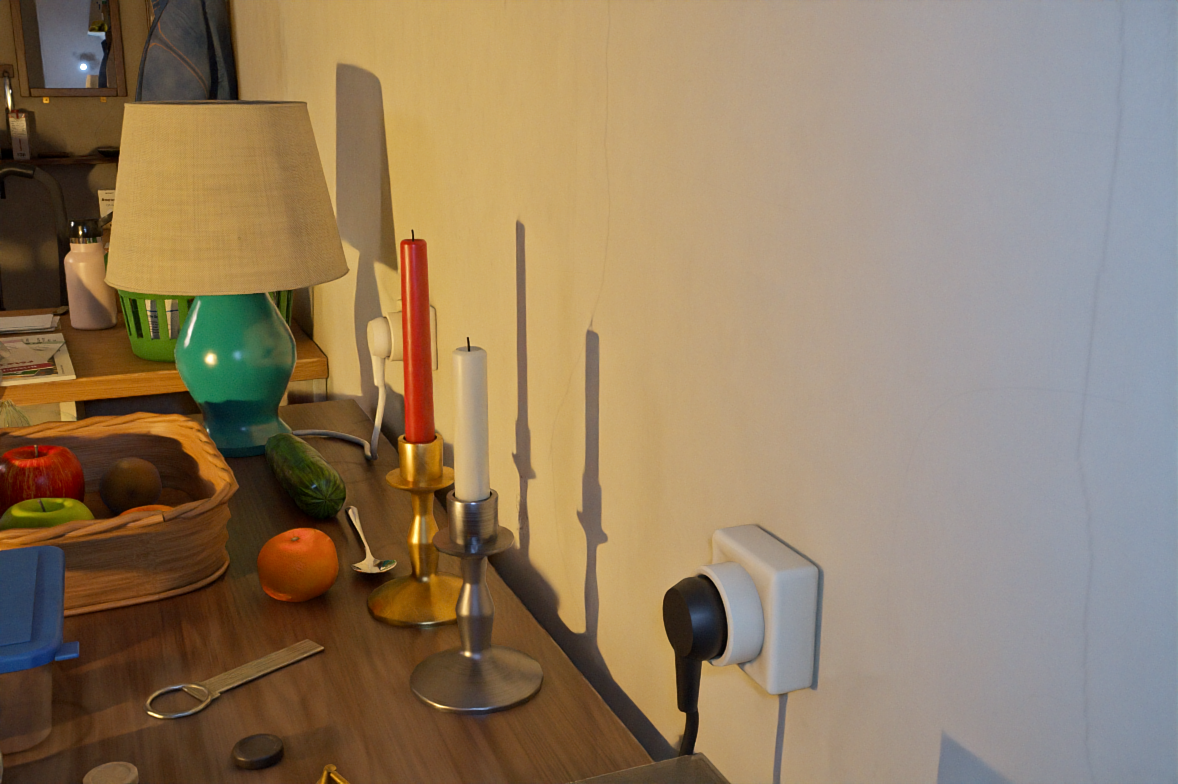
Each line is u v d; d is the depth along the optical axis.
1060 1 0.380
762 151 0.557
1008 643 0.432
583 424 0.804
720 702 0.653
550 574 0.898
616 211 0.720
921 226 0.455
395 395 1.334
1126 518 0.375
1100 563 0.387
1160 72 0.347
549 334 0.850
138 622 0.869
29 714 0.744
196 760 0.695
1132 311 0.365
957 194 0.434
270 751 0.690
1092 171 0.374
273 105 1.144
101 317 1.890
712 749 0.667
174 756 0.699
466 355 0.721
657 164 0.661
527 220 0.870
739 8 0.564
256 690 0.774
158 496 1.063
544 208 0.835
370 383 1.458
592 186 0.751
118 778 0.665
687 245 0.637
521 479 0.941
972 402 0.437
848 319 0.505
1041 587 0.413
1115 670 0.385
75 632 0.853
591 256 0.763
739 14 0.564
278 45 1.875
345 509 1.083
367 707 0.754
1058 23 0.382
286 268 1.152
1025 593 0.421
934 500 0.463
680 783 0.578
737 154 0.579
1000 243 0.416
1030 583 0.418
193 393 1.232
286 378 1.252
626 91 0.690
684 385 0.656
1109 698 0.389
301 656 0.814
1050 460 0.403
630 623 0.761
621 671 0.783
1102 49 0.366
